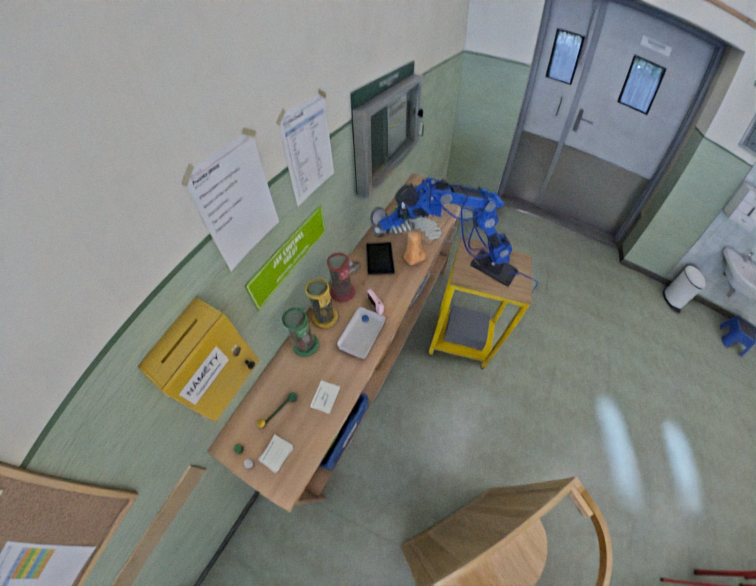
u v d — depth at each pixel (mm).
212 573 1148
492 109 2121
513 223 2749
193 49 421
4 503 261
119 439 555
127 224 461
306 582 1167
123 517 569
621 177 2192
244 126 623
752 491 1022
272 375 1090
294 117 753
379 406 1785
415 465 1566
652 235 2068
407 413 1755
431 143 1986
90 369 458
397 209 1103
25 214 282
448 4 1303
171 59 395
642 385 1728
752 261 1445
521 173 2733
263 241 856
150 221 505
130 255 488
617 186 2270
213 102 520
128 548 610
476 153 2481
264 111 655
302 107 762
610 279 2326
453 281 1367
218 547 1197
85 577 427
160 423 680
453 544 906
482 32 1705
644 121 1752
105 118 345
